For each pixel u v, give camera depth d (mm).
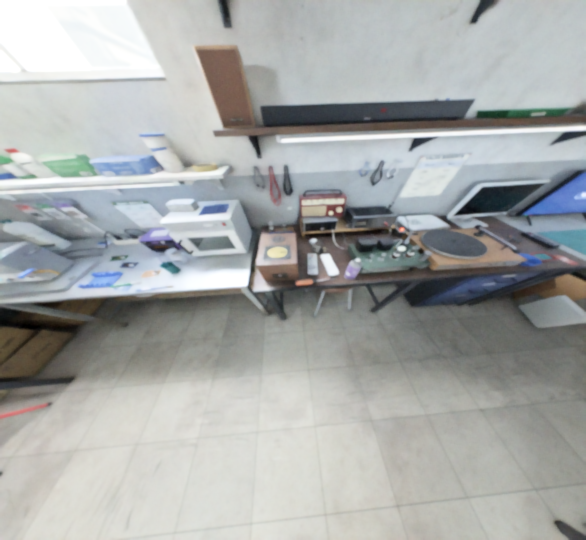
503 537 656
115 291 767
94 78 525
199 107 601
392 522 686
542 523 676
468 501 718
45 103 564
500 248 799
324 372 1091
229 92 462
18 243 745
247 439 874
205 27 461
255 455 832
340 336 1264
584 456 801
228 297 1565
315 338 1258
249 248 989
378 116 541
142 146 691
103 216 978
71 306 1338
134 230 1092
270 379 1070
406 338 1239
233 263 892
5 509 734
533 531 664
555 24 502
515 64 568
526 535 658
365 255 800
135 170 653
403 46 516
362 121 549
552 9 478
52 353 1202
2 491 771
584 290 1261
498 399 966
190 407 977
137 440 882
